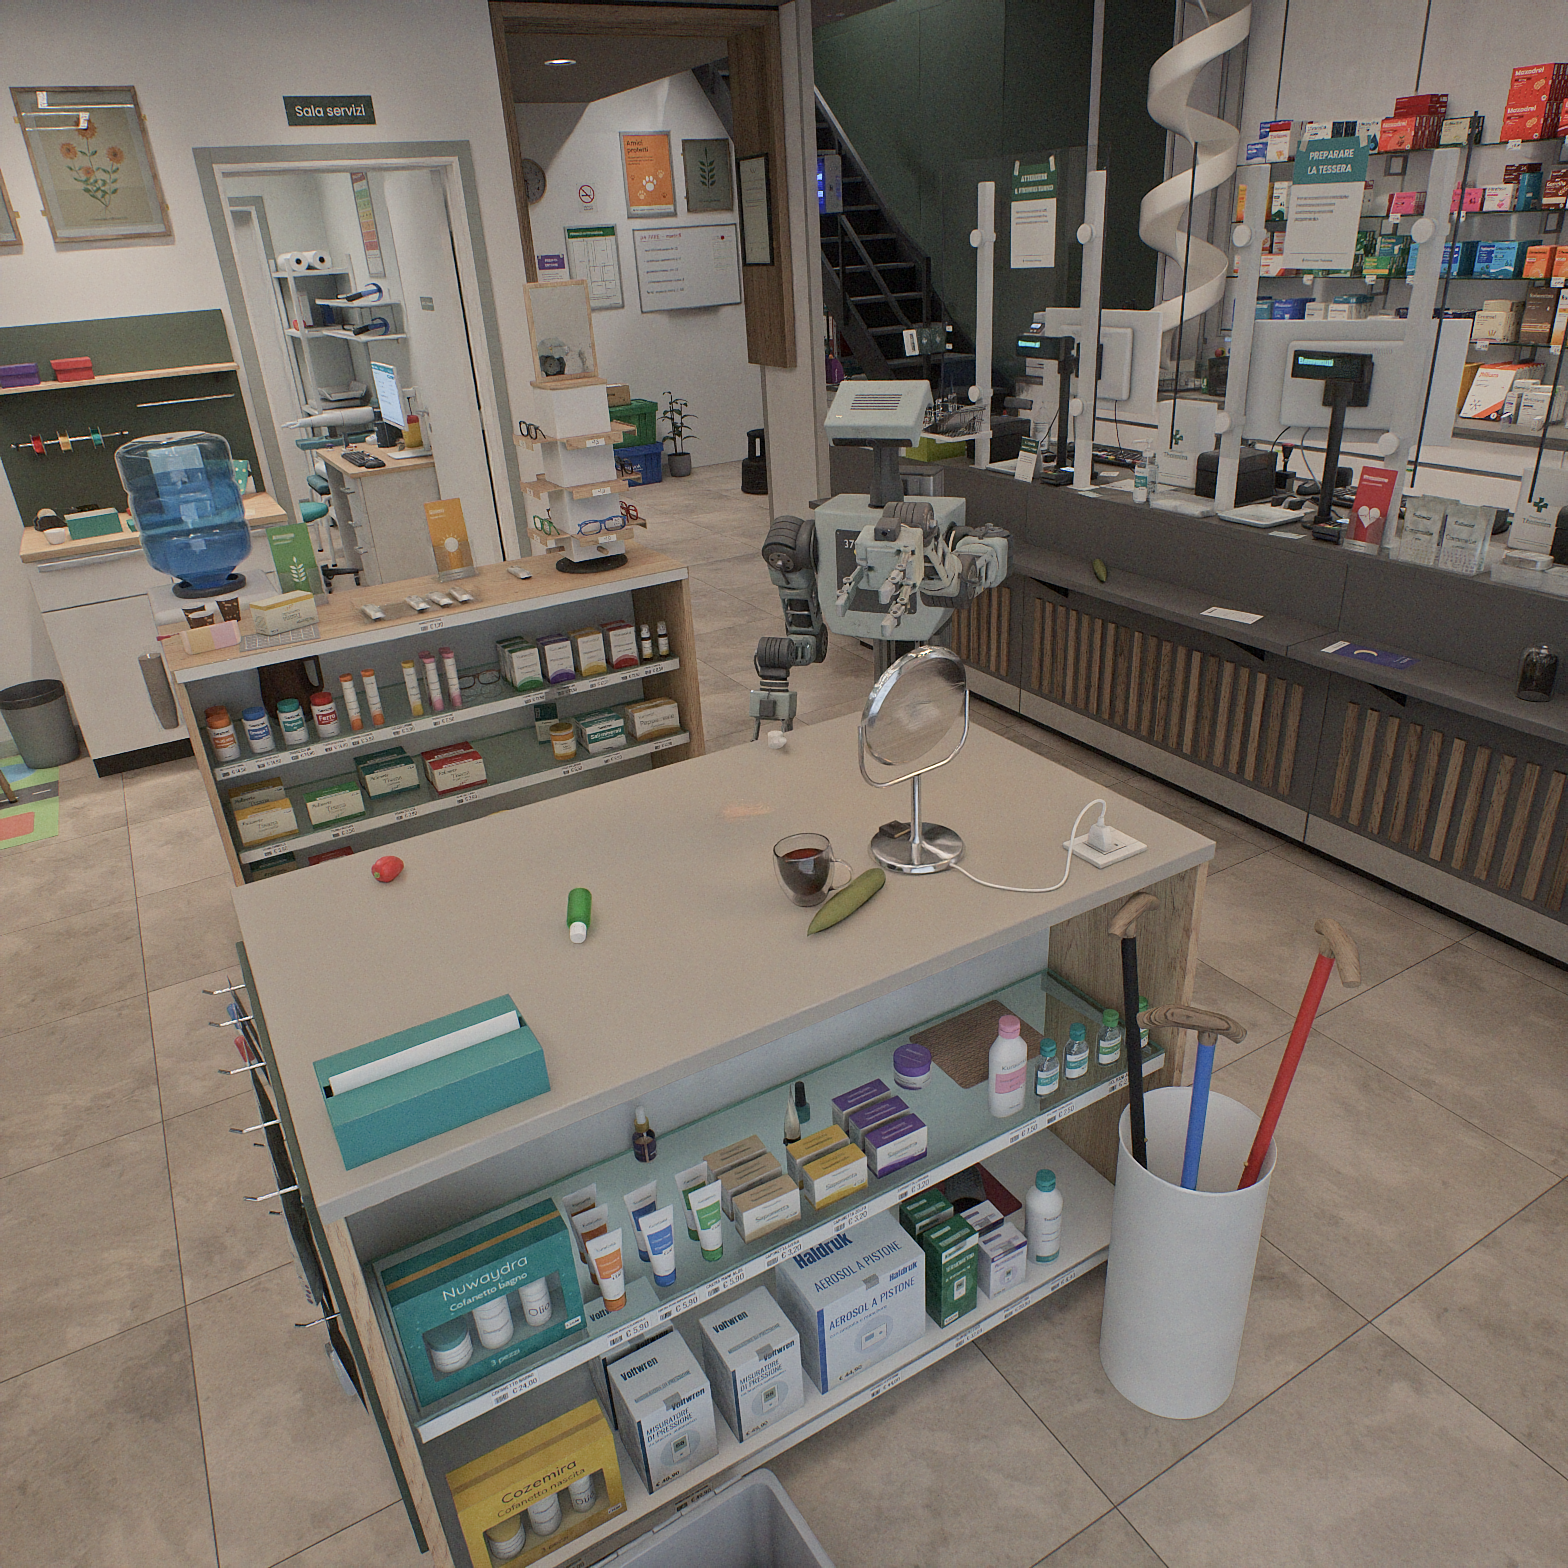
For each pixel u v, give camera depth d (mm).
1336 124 4846
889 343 7607
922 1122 1693
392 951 1568
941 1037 1957
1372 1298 2019
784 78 5301
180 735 4480
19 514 4421
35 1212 2385
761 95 5392
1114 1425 1835
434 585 3094
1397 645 2907
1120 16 5893
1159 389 5731
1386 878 3115
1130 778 3935
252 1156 2503
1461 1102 2443
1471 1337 1937
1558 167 4343
